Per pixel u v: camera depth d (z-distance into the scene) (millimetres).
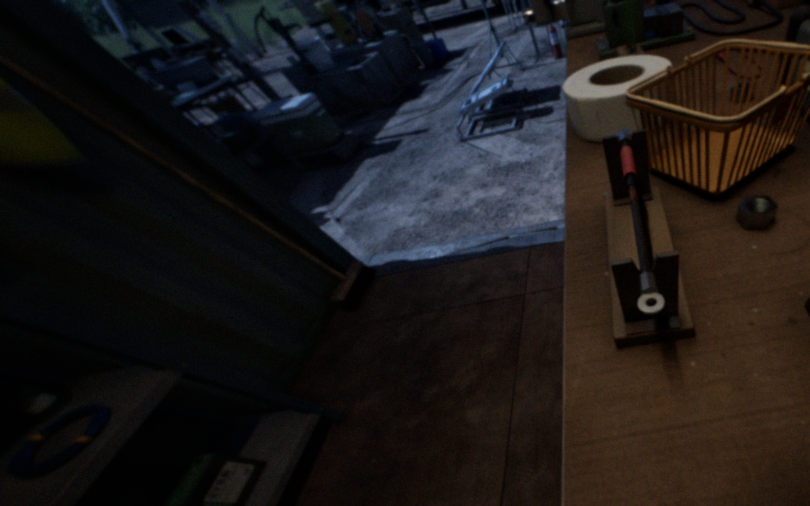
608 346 225
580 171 380
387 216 2226
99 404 793
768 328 215
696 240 277
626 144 262
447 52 5060
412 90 4110
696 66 532
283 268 1512
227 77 2584
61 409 803
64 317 903
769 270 245
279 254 1505
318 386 1400
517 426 1149
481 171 2423
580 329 238
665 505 162
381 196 2426
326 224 2290
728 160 340
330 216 2355
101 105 1028
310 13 6191
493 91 2722
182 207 1194
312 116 2713
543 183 2172
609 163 275
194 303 1163
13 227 843
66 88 972
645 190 300
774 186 306
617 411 196
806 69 350
